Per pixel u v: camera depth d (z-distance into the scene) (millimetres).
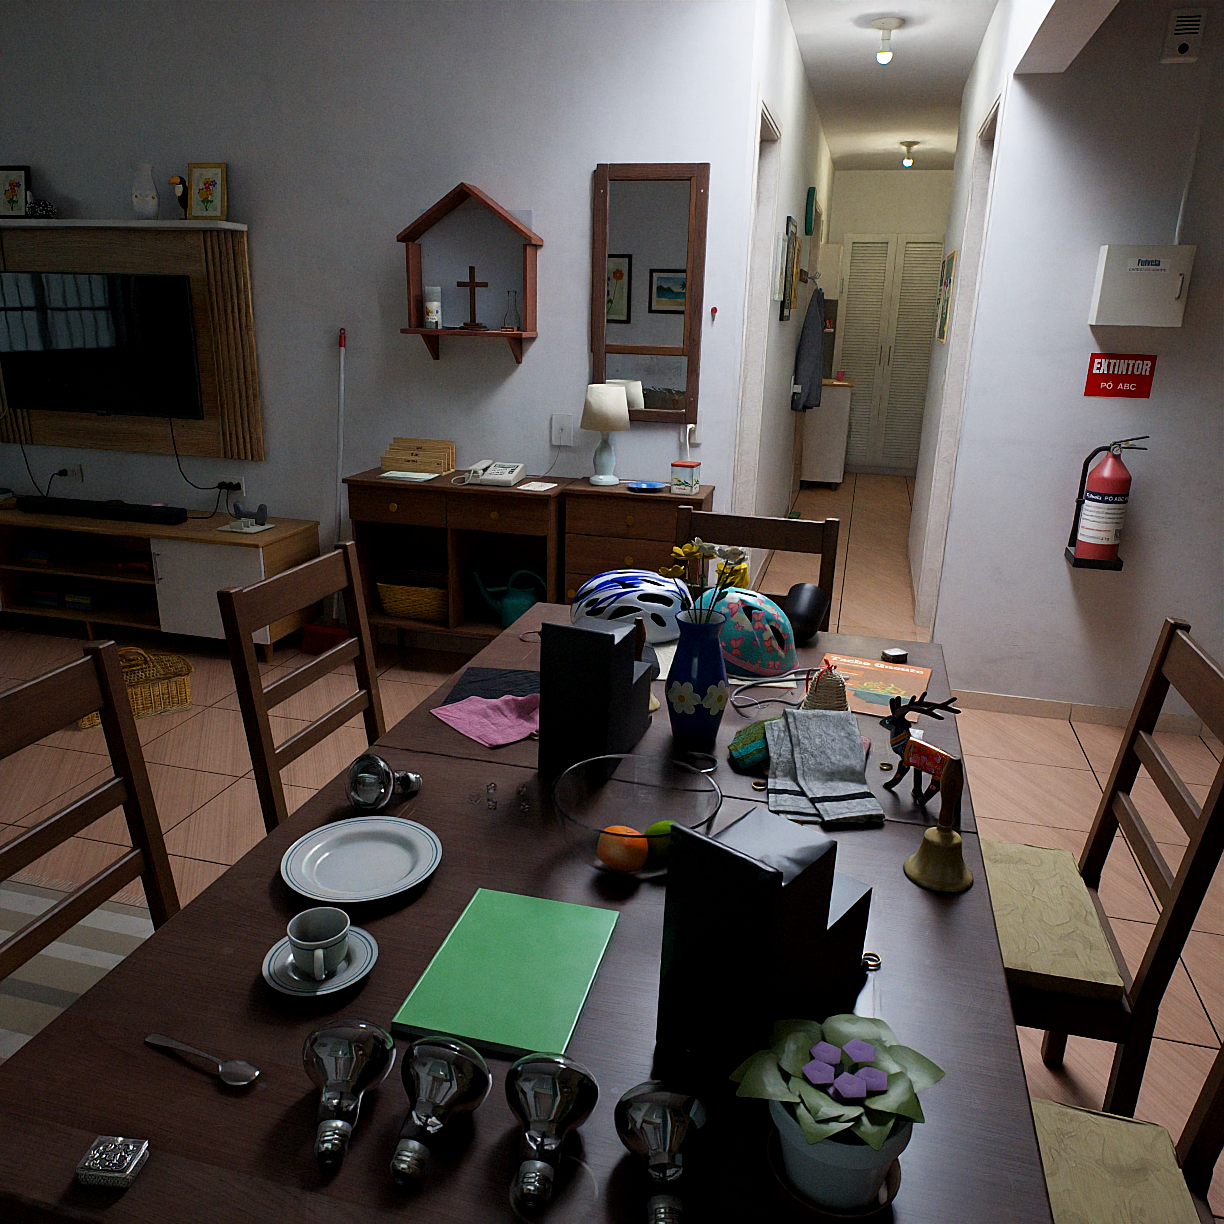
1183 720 3460
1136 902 2469
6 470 4428
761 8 3249
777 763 1411
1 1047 1892
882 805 1363
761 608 1826
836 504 7396
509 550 3893
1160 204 3037
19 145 3938
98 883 1387
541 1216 738
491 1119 824
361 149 3585
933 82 5143
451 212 3553
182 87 3692
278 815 1779
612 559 3516
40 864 2507
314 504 4069
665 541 3457
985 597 3521
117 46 3711
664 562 3469
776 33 3695
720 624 1473
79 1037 902
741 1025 835
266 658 3909
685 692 1491
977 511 3442
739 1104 846
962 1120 835
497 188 3500
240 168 3726
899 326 8344
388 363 3802
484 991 961
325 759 3116
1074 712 3550
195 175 3684
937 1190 768
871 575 5444
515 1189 759
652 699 1665
